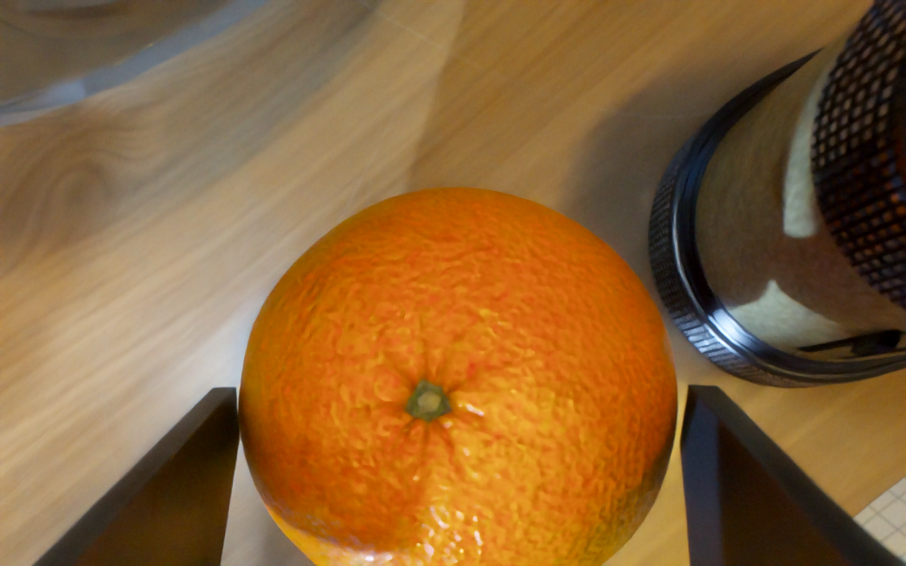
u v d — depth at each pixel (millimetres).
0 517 196
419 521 107
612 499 106
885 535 157
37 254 187
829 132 94
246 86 174
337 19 169
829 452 158
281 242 176
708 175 139
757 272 126
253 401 122
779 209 112
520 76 163
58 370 189
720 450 102
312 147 173
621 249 162
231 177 177
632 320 106
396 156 169
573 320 101
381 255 108
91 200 184
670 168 153
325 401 109
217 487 128
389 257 107
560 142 163
